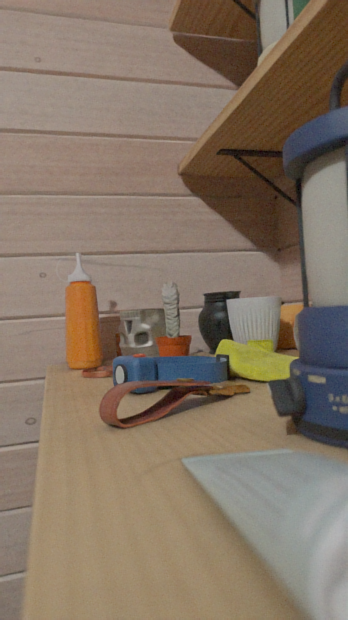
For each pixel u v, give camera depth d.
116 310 0.880
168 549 0.153
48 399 0.464
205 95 0.942
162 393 0.457
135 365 0.453
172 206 0.916
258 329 0.690
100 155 0.879
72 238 0.860
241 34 0.925
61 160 0.858
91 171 0.873
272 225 0.977
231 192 0.952
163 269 0.908
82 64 0.873
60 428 0.335
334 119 0.244
